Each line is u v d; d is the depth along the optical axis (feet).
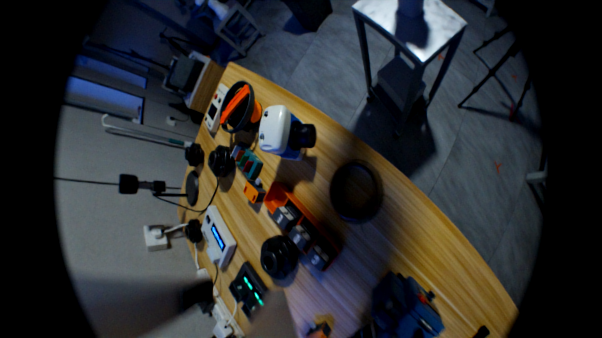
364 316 0.690
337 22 3.998
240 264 1.143
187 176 1.617
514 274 1.156
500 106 1.698
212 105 1.352
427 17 0.953
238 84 1.023
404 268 0.629
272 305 0.187
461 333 0.382
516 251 1.249
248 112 0.931
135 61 5.019
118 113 2.713
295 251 0.841
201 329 1.041
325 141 0.879
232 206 1.214
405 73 2.210
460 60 2.256
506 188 1.644
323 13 3.992
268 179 1.050
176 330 0.857
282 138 0.684
